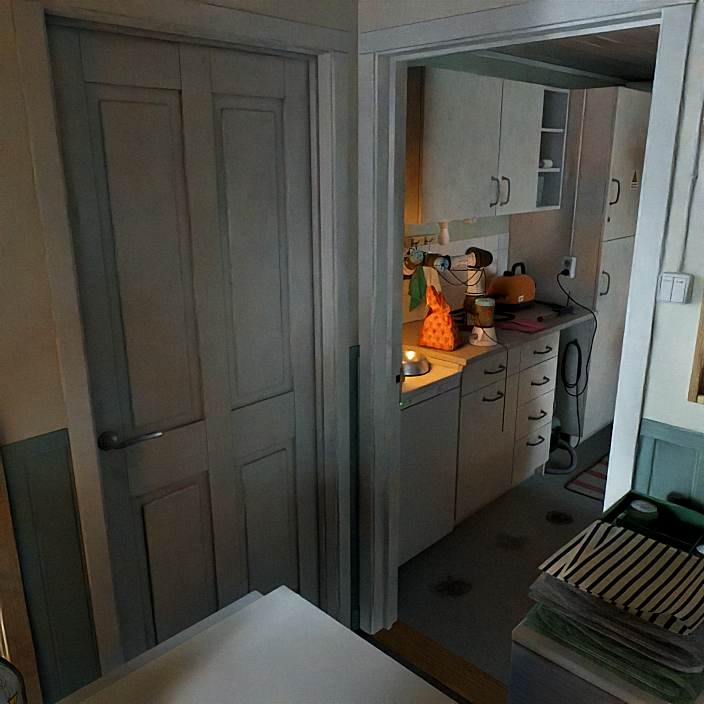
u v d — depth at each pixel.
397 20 1.826
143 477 1.785
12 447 1.429
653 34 3.092
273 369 2.056
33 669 1.562
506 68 3.679
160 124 1.627
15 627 1.509
